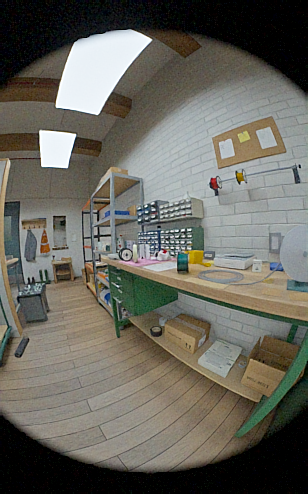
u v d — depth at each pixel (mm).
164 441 315
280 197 558
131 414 509
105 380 783
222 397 557
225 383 530
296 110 280
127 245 1808
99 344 1224
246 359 664
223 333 911
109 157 2489
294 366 190
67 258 3427
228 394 566
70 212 3736
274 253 628
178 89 926
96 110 1184
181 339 920
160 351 1141
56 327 1416
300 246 269
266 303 267
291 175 474
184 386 722
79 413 454
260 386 390
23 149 1958
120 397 641
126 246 1844
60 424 328
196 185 1030
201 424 395
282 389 192
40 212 3195
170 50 662
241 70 387
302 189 440
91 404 547
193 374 824
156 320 1359
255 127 547
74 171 3657
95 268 2181
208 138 854
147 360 1028
